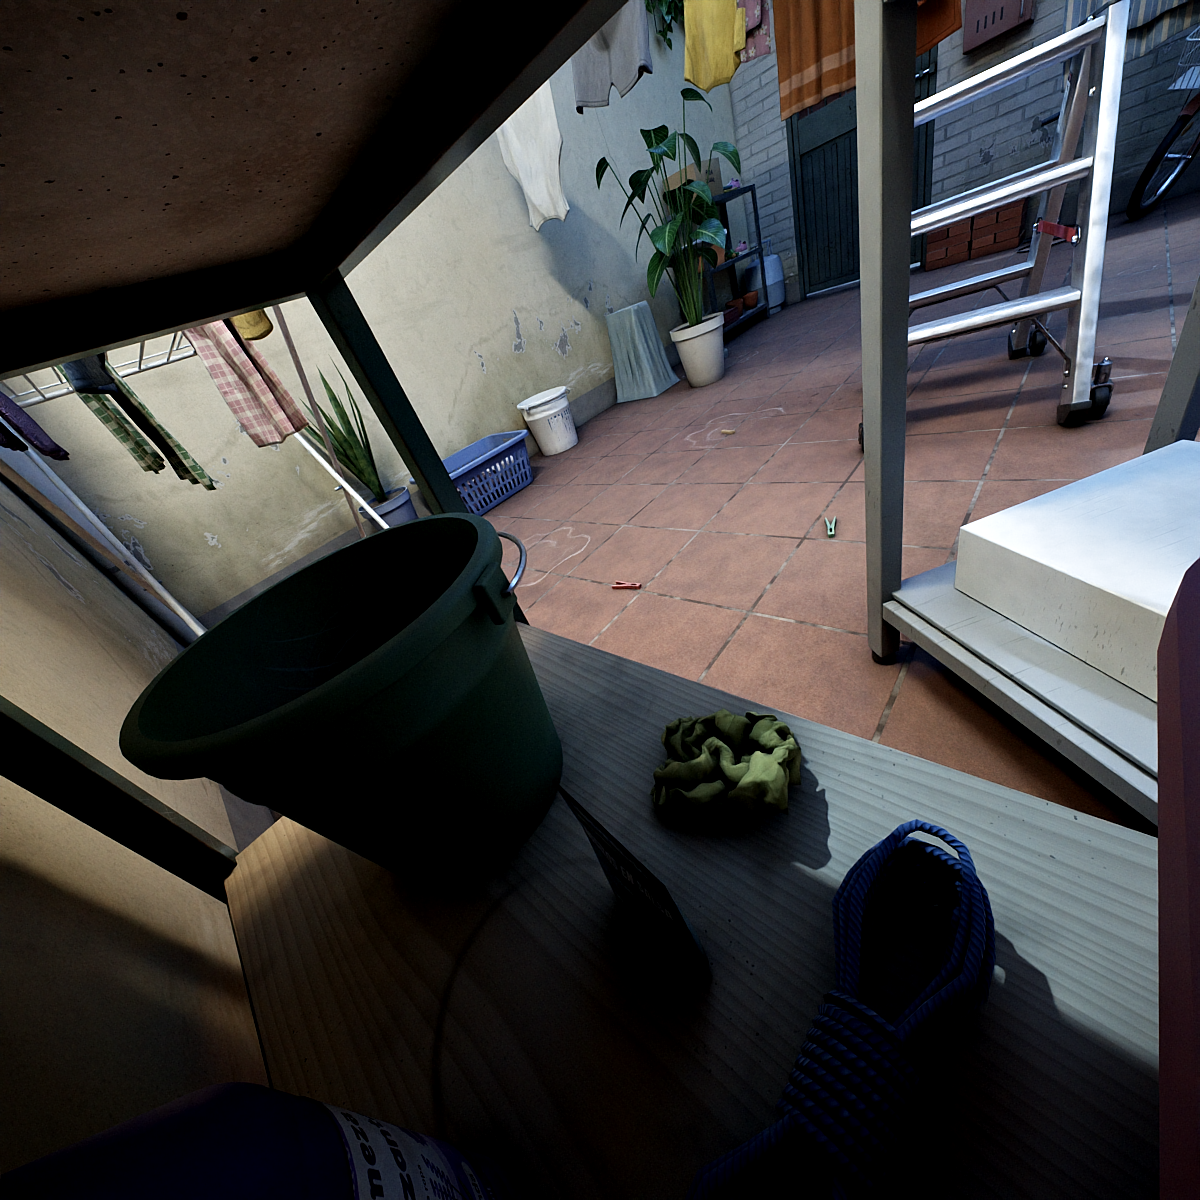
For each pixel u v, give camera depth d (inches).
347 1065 11.02
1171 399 24.38
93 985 12.50
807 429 66.01
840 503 47.32
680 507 59.29
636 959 10.79
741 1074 8.75
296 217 13.36
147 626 57.10
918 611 25.00
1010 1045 7.97
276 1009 12.64
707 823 12.79
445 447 93.66
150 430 33.88
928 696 27.19
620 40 65.09
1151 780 16.13
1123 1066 7.42
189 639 67.11
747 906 10.90
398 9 7.35
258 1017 12.63
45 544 47.01
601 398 122.09
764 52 84.12
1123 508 20.67
